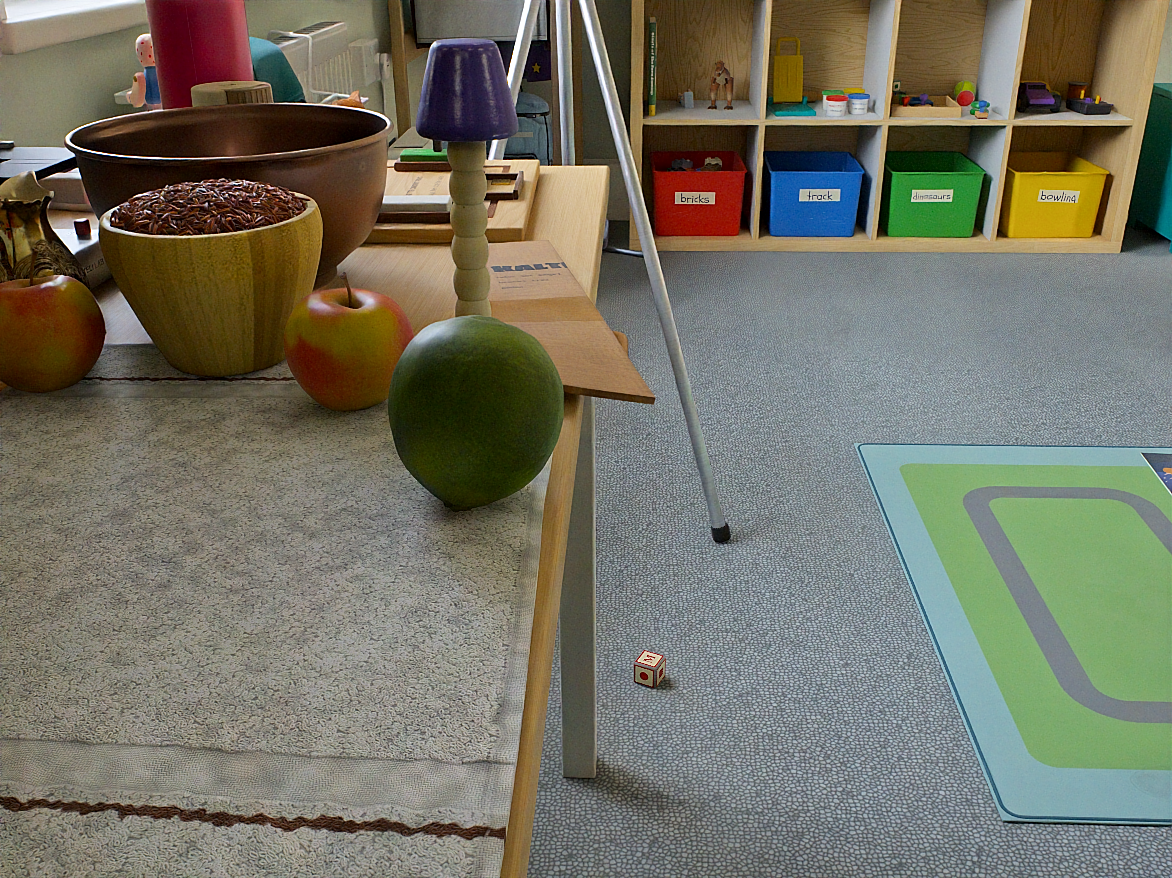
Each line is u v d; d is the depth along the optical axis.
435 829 0.297
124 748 0.326
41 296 0.540
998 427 2.254
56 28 1.145
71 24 1.175
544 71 3.154
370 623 0.383
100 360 0.609
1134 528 1.876
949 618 1.642
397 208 0.841
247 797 0.308
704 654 1.574
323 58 1.931
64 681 0.355
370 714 0.339
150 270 0.536
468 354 0.422
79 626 0.382
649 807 1.306
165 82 0.854
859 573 1.763
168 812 0.302
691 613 1.665
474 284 0.534
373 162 0.700
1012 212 3.372
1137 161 3.261
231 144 0.806
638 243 3.425
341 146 0.662
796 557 1.807
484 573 0.411
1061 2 3.423
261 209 0.558
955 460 2.111
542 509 0.455
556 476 0.490
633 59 3.199
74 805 0.305
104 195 0.660
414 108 3.138
